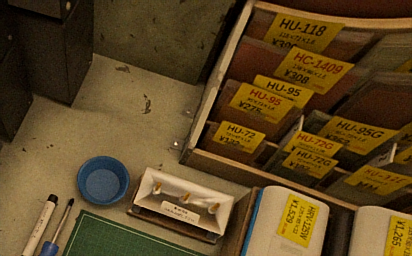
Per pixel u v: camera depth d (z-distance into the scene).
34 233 0.432
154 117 0.498
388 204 0.443
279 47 0.385
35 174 0.470
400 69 0.372
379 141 0.383
